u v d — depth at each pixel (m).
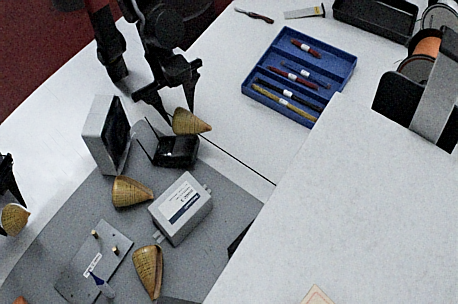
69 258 0.777
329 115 0.486
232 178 0.852
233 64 1.036
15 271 0.765
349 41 1.052
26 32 2.662
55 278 0.756
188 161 0.836
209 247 0.770
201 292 0.726
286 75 0.988
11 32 2.698
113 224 0.811
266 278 0.386
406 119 0.518
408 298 0.364
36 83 2.361
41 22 2.700
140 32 0.684
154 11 0.690
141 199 0.814
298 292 0.376
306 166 0.450
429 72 0.538
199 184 0.793
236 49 1.065
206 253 0.764
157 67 0.756
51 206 0.845
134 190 0.806
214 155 0.887
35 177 0.970
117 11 2.670
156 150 0.874
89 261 0.764
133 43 1.208
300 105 0.941
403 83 0.484
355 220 0.411
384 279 0.376
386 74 0.493
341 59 1.013
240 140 0.904
